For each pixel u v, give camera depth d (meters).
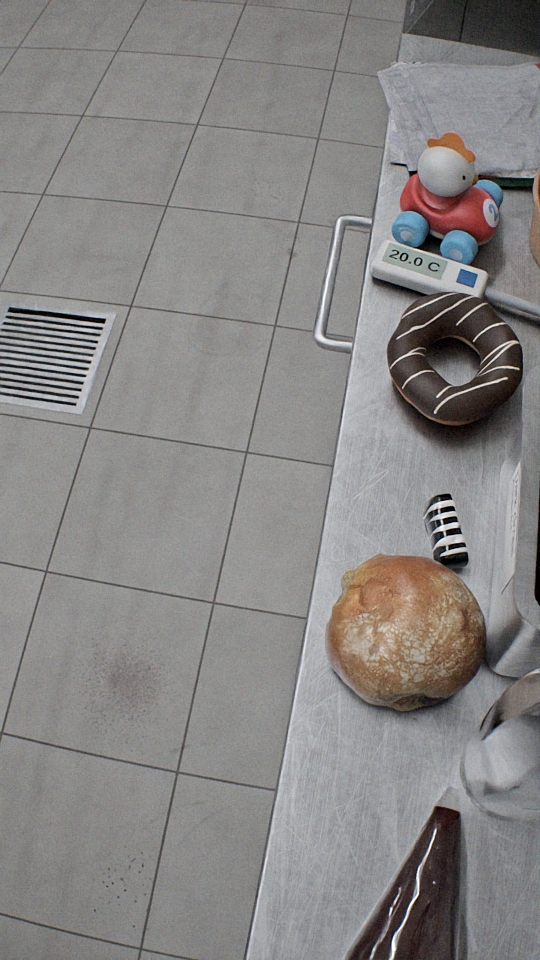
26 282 1.900
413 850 0.514
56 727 1.447
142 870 1.337
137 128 2.150
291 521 1.639
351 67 2.292
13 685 1.479
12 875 1.322
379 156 2.111
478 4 1.006
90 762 1.420
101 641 1.522
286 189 2.045
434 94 0.849
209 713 1.467
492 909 0.511
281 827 0.536
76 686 1.482
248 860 1.350
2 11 2.446
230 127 2.153
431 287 0.726
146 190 2.039
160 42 2.341
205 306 1.871
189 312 1.863
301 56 2.312
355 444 0.669
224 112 2.183
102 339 1.825
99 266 1.923
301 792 0.548
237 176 2.064
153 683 1.490
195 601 1.562
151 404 1.753
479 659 0.558
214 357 1.809
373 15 2.430
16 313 1.857
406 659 0.536
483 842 0.532
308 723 0.570
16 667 1.494
